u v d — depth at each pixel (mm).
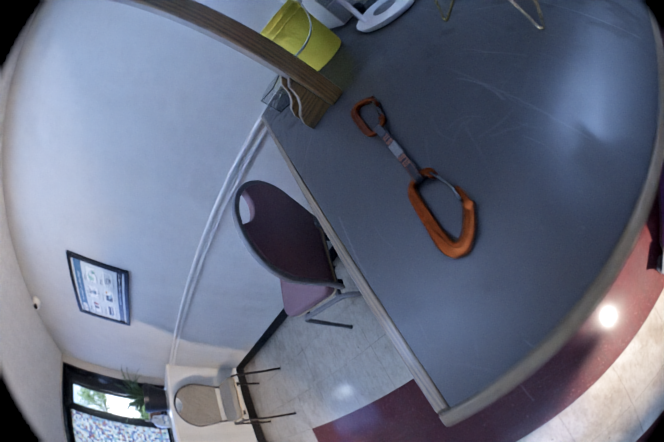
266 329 1886
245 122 864
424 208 212
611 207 90
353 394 1179
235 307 1534
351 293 925
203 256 1146
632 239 70
